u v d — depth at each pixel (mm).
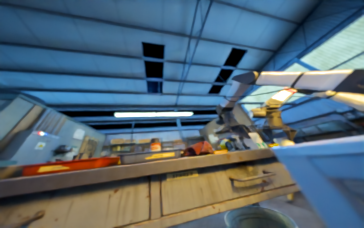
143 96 5834
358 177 86
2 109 1586
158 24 3305
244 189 319
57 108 5367
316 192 102
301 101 3835
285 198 1355
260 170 366
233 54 4573
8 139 1610
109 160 356
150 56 4134
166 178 301
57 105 5454
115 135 4998
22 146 1633
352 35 2861
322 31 3361
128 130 5272
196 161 312
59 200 237
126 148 4327
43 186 222
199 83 5488
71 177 239
